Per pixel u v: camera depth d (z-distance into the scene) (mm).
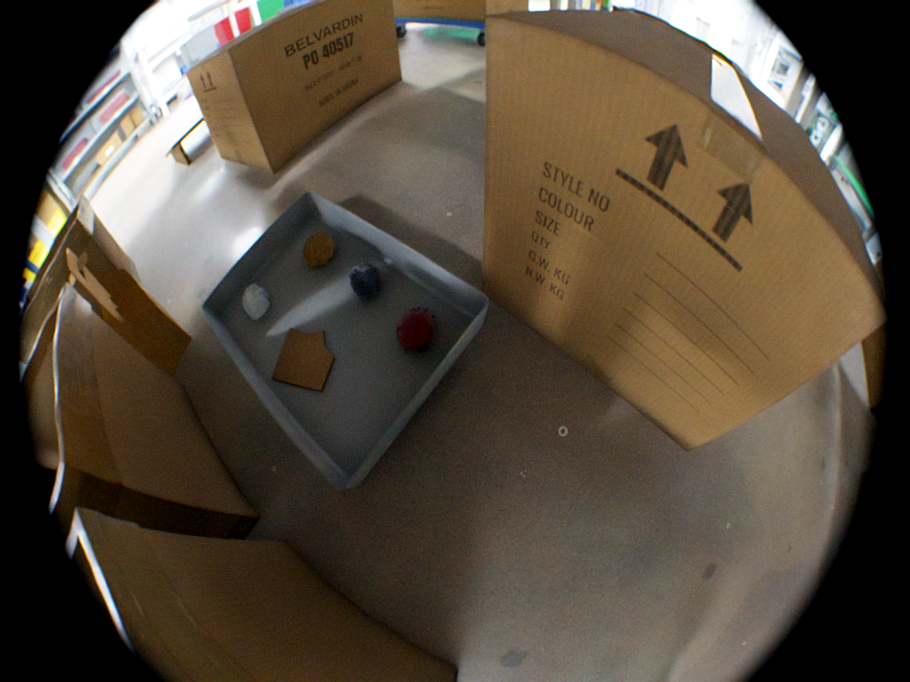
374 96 867
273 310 541
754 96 197
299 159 741
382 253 569
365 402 470
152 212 784
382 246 553
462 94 837
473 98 822
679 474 400
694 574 321
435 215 614
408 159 695
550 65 192
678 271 246
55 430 179
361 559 380
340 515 407
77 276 218
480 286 545
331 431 453
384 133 754
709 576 311
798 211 110
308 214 620
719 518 354
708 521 356
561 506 402
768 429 399
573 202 287
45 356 153
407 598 356
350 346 506
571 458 429
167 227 714
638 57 150
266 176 727
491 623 336
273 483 423
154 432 279
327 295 547
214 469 382
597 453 428
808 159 135
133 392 275
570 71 186
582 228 302
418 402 438
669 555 347
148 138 1414
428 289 541
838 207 103
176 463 287
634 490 400
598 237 294
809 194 99
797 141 154
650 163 199
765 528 316
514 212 355
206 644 94
